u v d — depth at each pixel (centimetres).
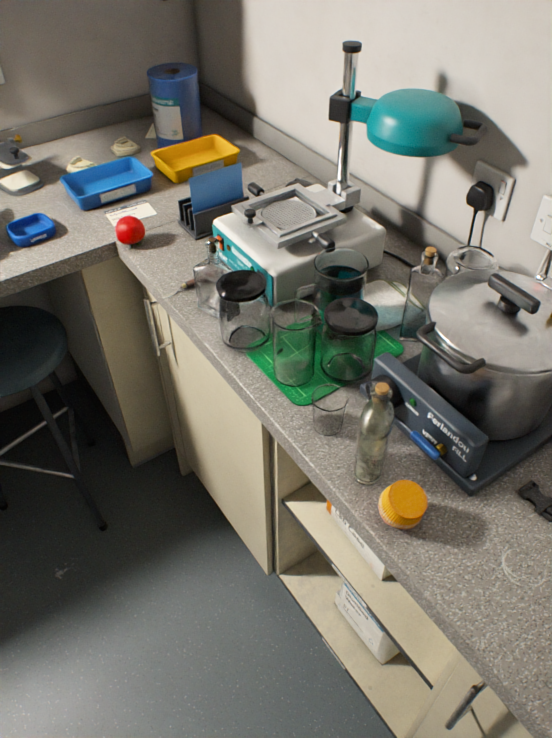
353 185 119.7
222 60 169.4
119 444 203.2
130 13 161.5
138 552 176.9
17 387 138.1
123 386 165.1
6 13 144.9
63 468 198.3
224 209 132.0
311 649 157.0
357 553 120.9
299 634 159.8
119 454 202.4
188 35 174.2
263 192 122.0
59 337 148.1
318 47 133.1
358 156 137.2
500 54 96.6
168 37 171.3
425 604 76.2
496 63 97.9
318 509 128.2
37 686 150.2
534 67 92.6
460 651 73.4
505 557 78.7
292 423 95.1
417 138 97.9
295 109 150.0
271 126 160.4
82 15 155.0
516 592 75.3
